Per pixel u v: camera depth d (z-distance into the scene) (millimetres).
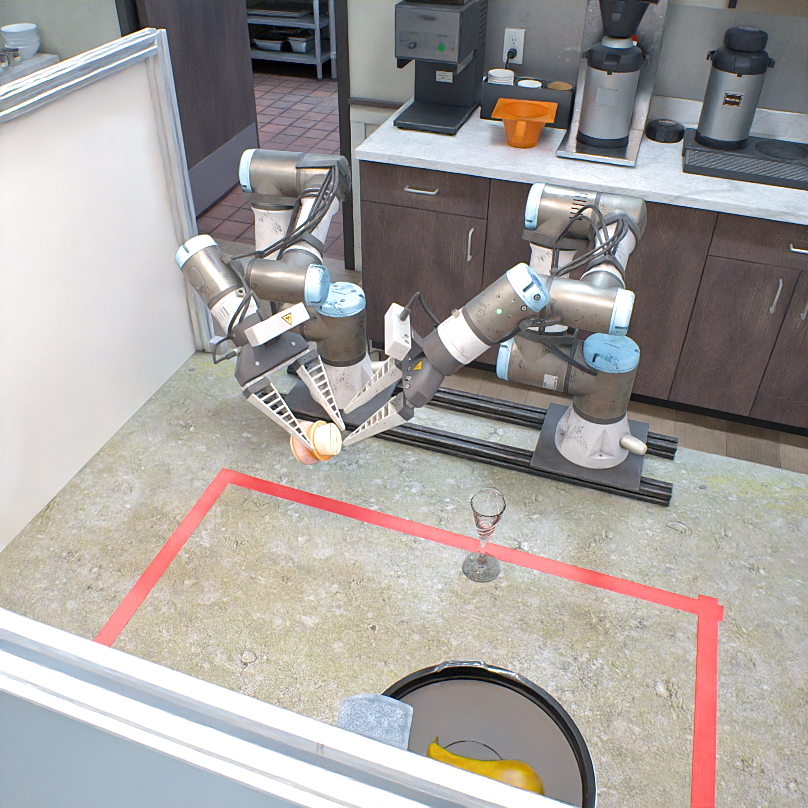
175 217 1446
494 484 1330
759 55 2322
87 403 1327
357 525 1253
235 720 328
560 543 1227
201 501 1290
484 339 988
